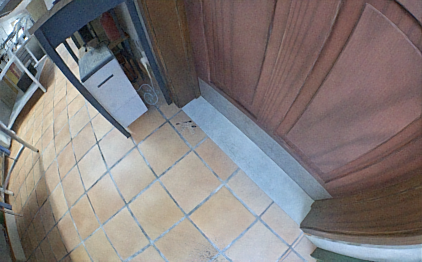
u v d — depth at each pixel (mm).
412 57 85
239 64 539
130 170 823
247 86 591
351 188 402
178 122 958
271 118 593
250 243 628
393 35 102
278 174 784
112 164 841
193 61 771
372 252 189
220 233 662
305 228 576
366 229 229
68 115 1061
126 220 686
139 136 924
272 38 362
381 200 244
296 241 605
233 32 445
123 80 697
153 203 737
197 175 805
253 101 637
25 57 1459
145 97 1069
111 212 702
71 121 1023
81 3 274
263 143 774
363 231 235
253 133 793
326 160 465
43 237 511
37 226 542
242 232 660
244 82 589
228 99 774
